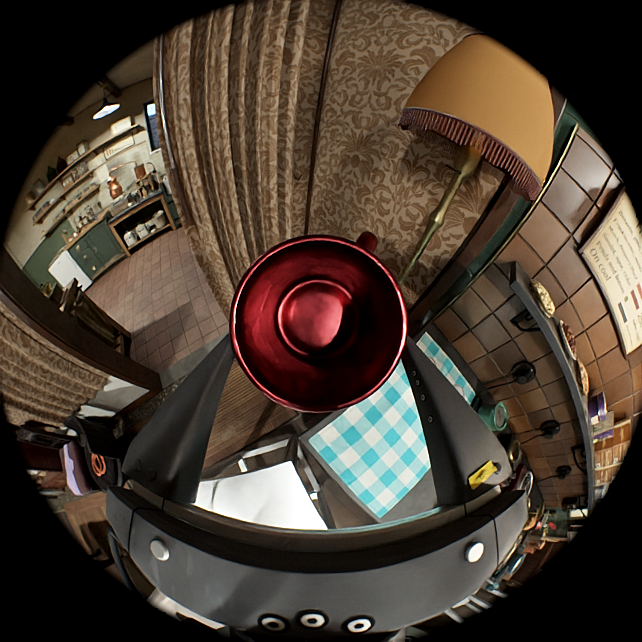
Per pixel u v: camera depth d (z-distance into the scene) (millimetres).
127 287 1450
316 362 155
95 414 535
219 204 435
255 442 1004
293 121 332
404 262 563
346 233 708
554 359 205
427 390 63
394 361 84
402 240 523
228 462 652
